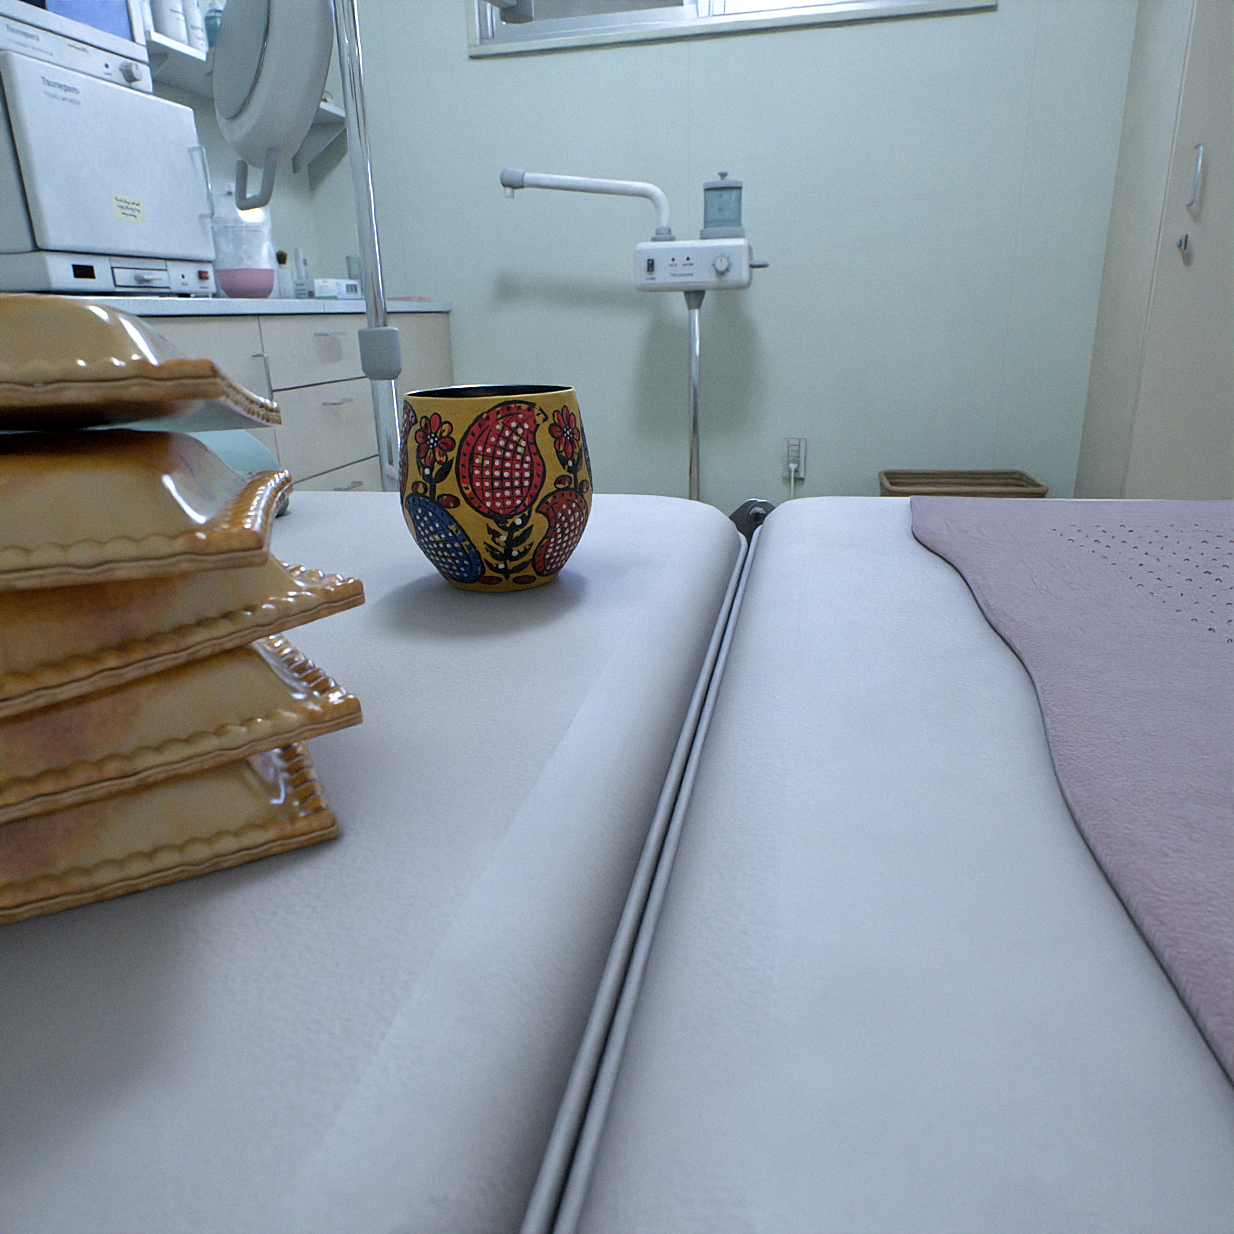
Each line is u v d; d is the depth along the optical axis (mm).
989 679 316
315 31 847
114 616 208
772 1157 141
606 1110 174
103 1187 139
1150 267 2192
